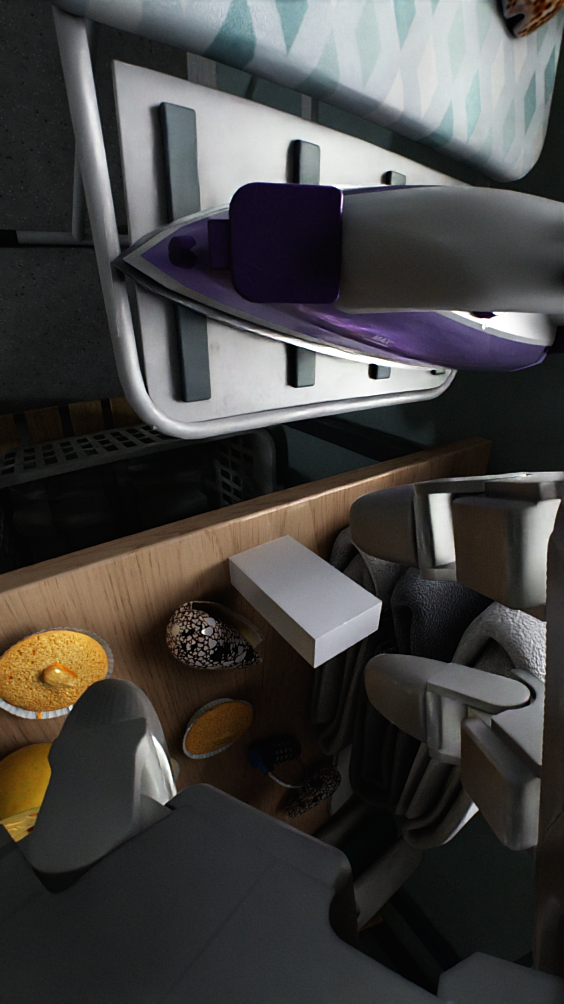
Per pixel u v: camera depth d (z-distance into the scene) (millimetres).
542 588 68
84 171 137
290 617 236
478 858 720
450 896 836
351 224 121
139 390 184
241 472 952
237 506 300
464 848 749
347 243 124
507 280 109
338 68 152
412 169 224
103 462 630
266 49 135
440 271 111
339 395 263
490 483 80
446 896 850
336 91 161
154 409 193
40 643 210
